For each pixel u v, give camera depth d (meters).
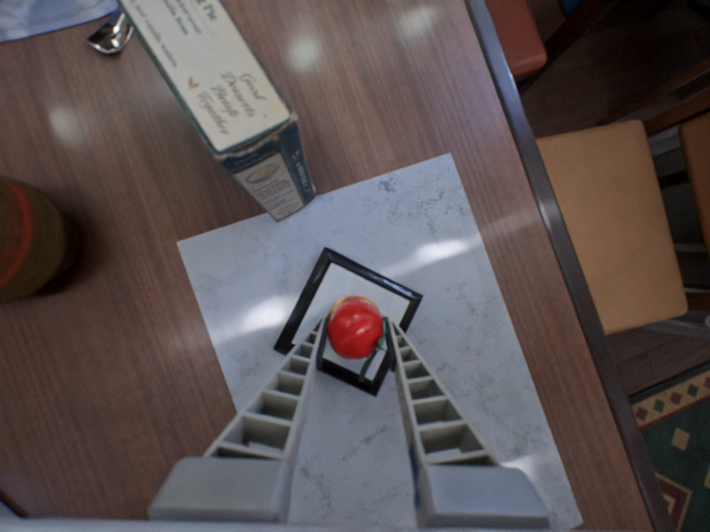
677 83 0.797
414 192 0.180
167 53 0.083
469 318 0.180
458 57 0.186
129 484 0.160
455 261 0.181
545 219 0.188
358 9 0.181
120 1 0.082
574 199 0.489
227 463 0.060
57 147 0.162
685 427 1.009
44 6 0.163
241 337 0.167
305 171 0.128
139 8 0.082
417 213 0.179
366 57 0.180
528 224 0.187
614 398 0.188
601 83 1.030
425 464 0.064
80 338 0.160
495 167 0.186
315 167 0.175
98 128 0.164
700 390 1.020
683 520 0.997
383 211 0.177
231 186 0.170
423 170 0.181
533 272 0.186
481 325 0.181
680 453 1.004
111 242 0.163
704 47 1.074
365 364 0.124
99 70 0.166
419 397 0.096
